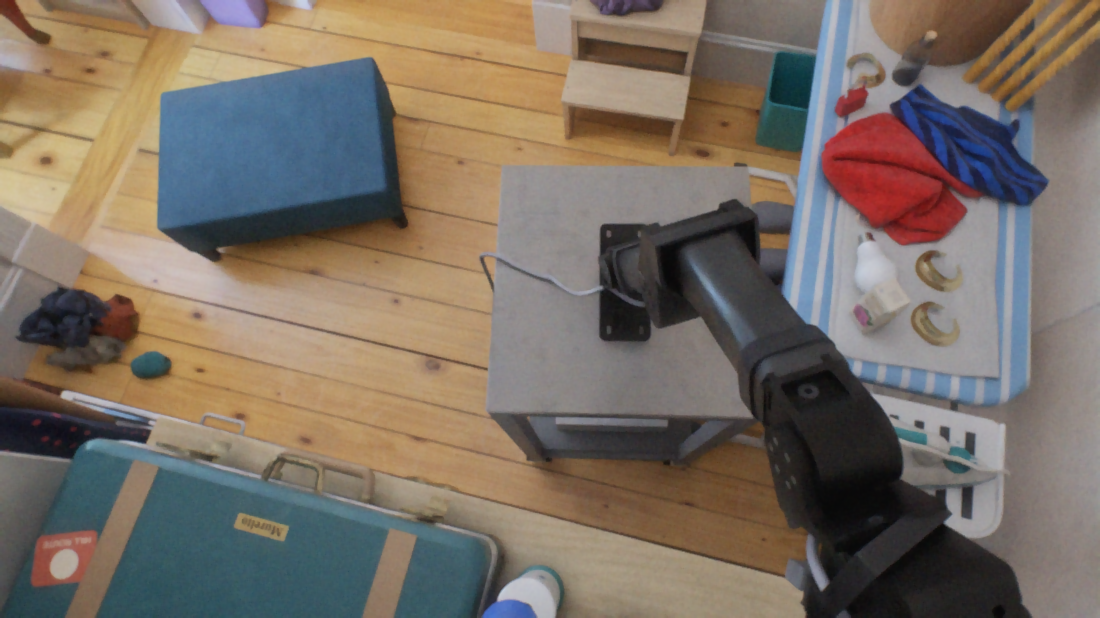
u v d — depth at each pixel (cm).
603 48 205.8
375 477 89.5
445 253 198.6
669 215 102.7
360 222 191.3
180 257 201.5
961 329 95.3
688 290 52.9
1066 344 98.1
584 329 97.2
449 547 70.0
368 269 197.9
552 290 99.4
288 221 183.4
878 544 33.8
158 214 177.3
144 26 229.1
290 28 228.5
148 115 218.4
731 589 83.3
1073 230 102.3
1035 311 107.4
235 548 70.8
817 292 98.1
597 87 190.6
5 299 180.0
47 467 76.7
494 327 97.8
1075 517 88.5
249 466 90.6
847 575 34.4
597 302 98.5
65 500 73.2
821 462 36.5
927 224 98.5
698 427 175.3
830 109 108.2
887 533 34.3
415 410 183.5
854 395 38.5
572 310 98.2
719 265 50.5
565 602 83.5
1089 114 104.7
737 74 210.4
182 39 228.1
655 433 157.3
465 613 68.2
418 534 70.7
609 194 104.3
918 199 96.4
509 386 94.9
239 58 225.1
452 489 156.3
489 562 72.6
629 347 96.1
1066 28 92.5
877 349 94.7
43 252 187.4
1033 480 98.7
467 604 68.4
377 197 179.9
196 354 191.2
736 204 55.2
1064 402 95.7
